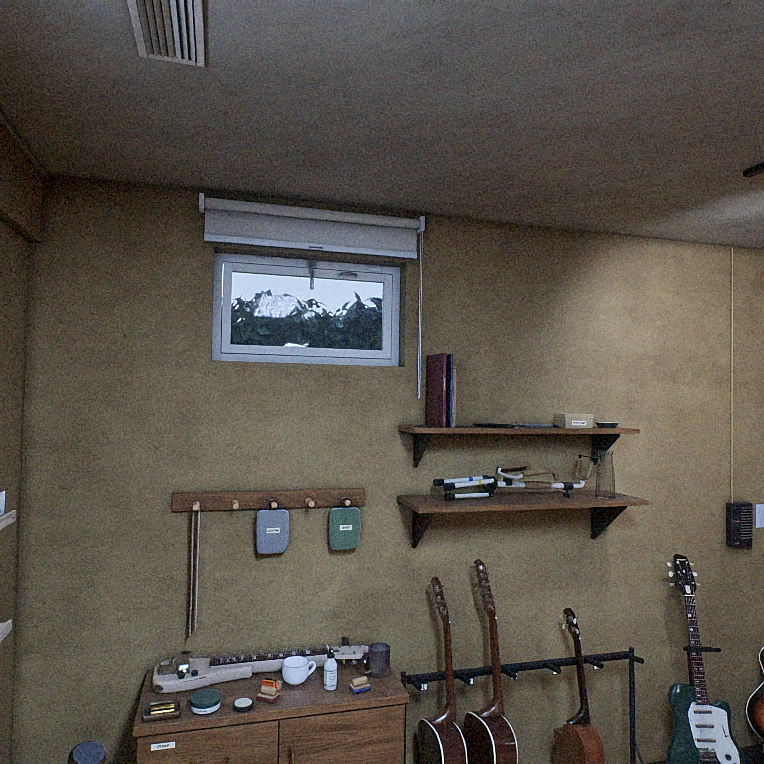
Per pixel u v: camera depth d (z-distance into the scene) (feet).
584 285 9.134
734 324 9.884
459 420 8.530
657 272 9.498
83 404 7.223
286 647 7.803
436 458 8.423
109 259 7.339
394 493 8.246
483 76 4.837
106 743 7.203
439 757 7.109
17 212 6.249
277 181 7.289
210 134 6.009
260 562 7.740
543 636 8.808
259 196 7.846
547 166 6.667
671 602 9.423
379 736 6.699
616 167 6.659
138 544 7.351
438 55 4.554
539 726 8.756
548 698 8.806
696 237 9.398
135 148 6.387
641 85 4.929
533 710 8.736
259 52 4.558
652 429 9.404
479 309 8.654
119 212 7.382
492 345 8.696
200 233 7.635
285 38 4.374
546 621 8.827
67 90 5.186
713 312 9.775
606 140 5.977
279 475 7.831
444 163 6.637
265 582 7.751
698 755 8.332
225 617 7.607
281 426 7.853
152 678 7.048
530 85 4.962
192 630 7.497
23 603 7.001
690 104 5.227
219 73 4.866
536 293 8.909
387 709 6.731
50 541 7.092
